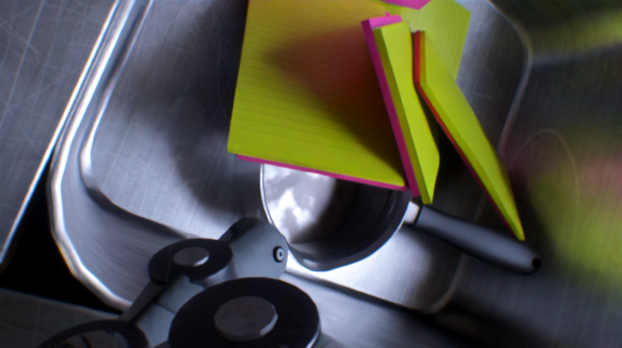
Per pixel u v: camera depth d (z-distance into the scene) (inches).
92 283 6.20
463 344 16.54
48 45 5.72
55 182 5.91
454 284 20.19
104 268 7.19
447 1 18.32
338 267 13.92
